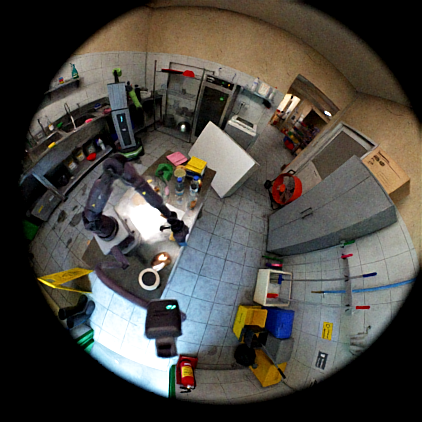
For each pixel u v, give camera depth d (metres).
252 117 2.101
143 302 0.174
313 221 1.052
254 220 1.955
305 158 2.183
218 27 0.803
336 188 0.890
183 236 0.487
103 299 0.591
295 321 0.831
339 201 0.814
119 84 0.704
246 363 0.517
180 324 0.113
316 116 6.673
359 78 0.576
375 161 0.522
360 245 0.672
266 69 1.291
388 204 0.356
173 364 0.441
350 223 0.635
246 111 2.034
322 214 0.968
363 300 0.374
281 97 1.608
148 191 0.332
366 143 0.870
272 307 1.116
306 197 1.302
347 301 0.439
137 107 1.193
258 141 3.985
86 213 0.241
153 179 0.827
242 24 0.716
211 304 1.043
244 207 2.030
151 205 0.360
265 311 0.963
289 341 0.608
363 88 0.672
